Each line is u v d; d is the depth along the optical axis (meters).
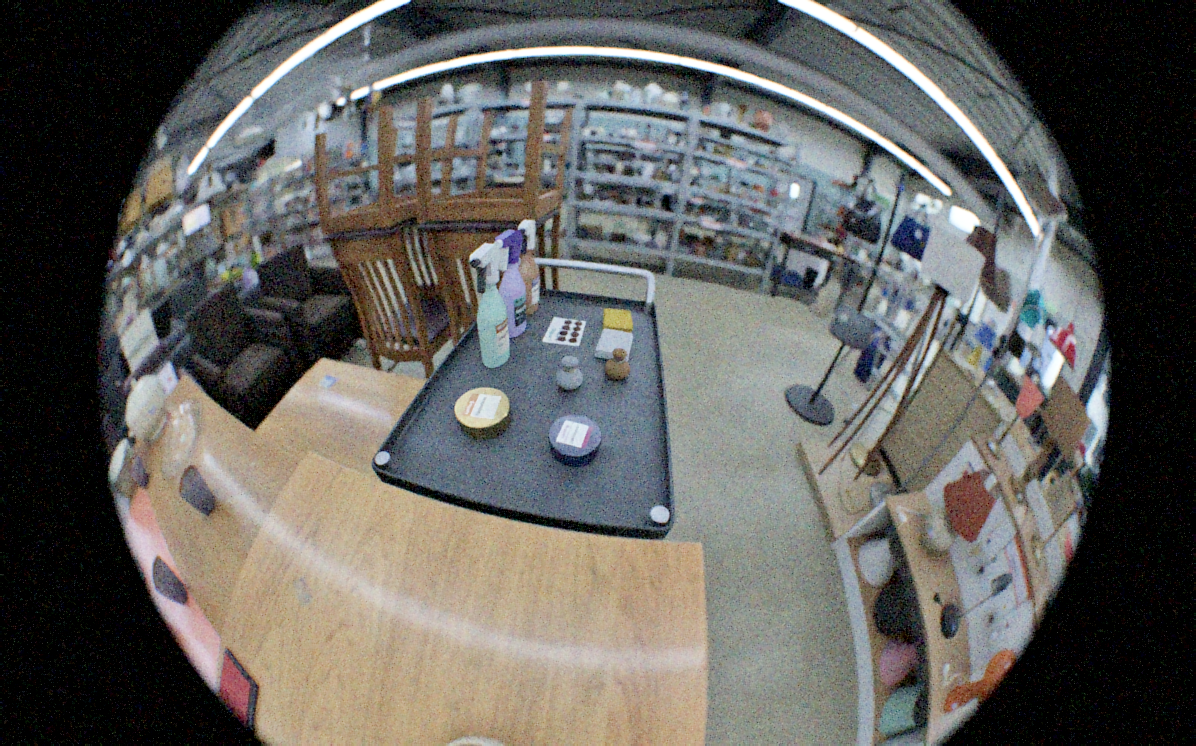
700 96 5.415
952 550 0.525
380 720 0.083
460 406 0.481
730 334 2.582
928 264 0.713
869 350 2.144
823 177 5.979
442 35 2.276
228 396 0.710
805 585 0.921
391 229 0.839
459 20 2.565
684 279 3.581
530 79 5.423
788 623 0.796
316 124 1.985
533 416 0.531
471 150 0.981
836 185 4.524
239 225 4.569
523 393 0.575
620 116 5.979
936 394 1.062
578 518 0.389
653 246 3.495
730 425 1.689
